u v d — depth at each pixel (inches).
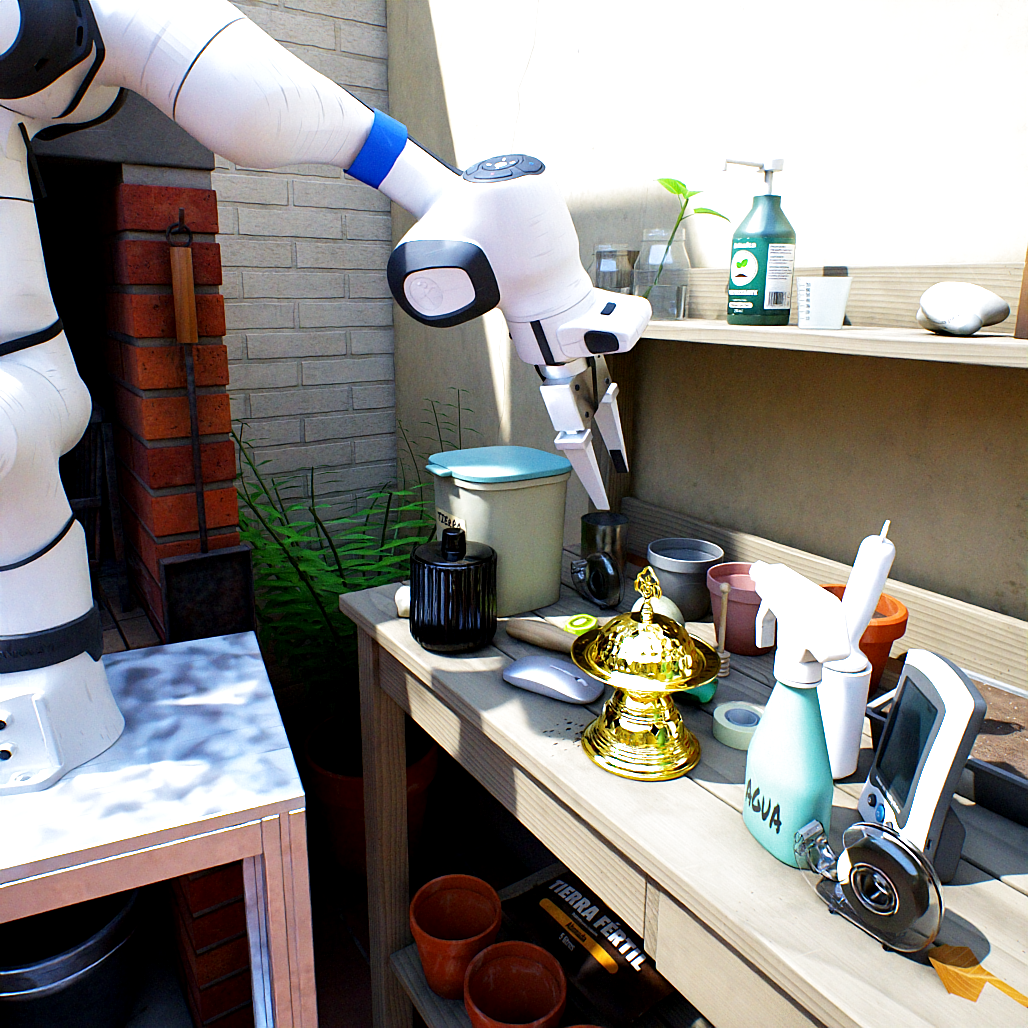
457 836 75.43
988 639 33.91
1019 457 33.52
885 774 25.10
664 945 26.00
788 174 41.02
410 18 70.78
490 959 43.34
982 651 34.18
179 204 40.62
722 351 45.94
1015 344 25.44
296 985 30.73
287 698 81.77
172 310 41.38
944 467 36.16
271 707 34.75
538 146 57.79
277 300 73.57
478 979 42.56
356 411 80.12
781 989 22.04
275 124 26.73
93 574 55.88
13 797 28.49
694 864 24.09
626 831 25.59
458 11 64.34
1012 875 23.78
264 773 30.04
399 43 72.94
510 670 34.77
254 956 44.78
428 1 67.95
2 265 26.71
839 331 32.19
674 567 40.48
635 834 25.39
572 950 45.93
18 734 29.19
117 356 45.97
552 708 32.94
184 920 51.99
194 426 41.79
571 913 48.13
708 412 47.36
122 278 41.48
